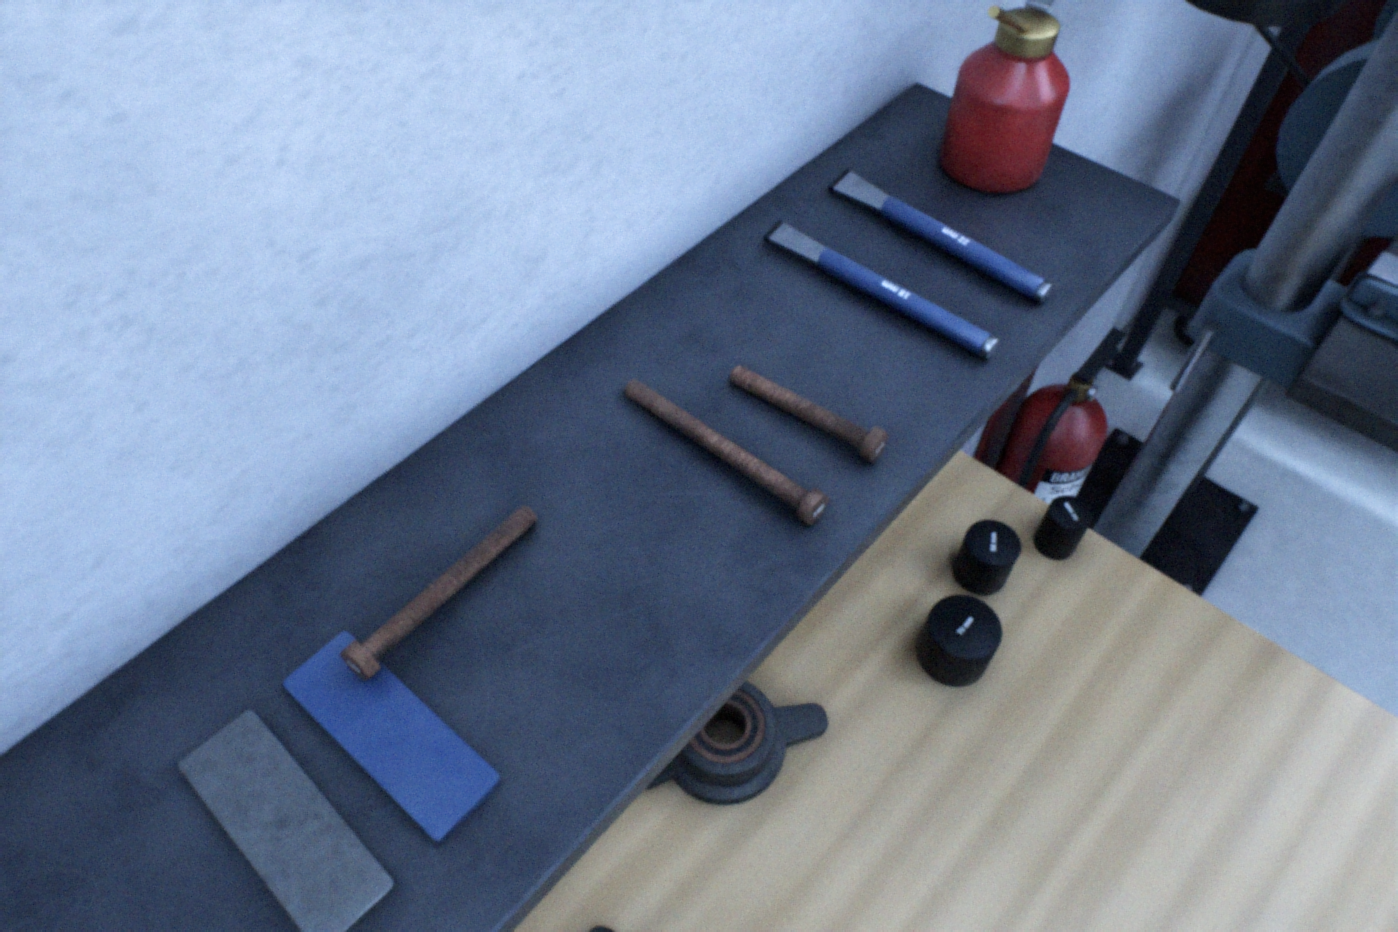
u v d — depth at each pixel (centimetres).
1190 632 99.0
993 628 92.4
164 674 50.1
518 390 62.0
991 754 91.2
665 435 59.8
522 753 47.7
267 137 40.8
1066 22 102.9
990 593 101.1
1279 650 97.8
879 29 74.2
